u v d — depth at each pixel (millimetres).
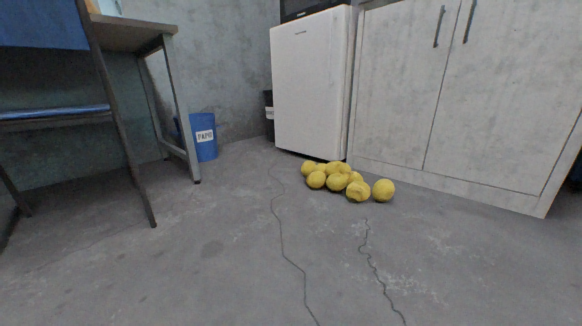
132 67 1283
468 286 523
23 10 510
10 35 513
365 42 1018
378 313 470
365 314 469
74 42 583
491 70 743
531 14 649
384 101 1031
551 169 707
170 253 667
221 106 1816
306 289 532
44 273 612
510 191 796
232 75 1815
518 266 572
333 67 1093
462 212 811
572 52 616
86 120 1200
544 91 672
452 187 927
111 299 527
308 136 1354
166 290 545
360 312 474
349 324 451
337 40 1037
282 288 537
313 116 1279
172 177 1244
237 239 717
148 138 1497
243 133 2040
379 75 1014
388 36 941
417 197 927
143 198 761
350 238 700
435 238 684
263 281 559
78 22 572
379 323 451
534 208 763
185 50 1520
